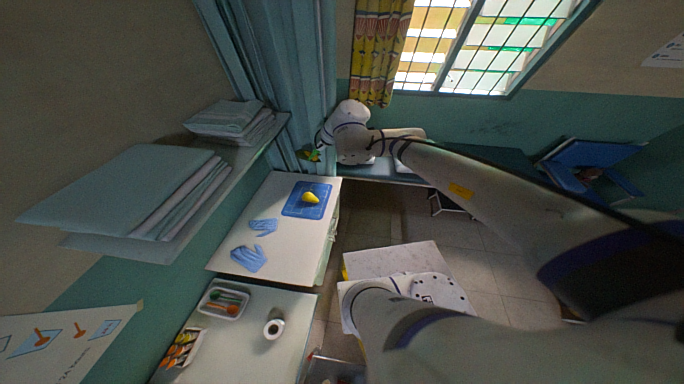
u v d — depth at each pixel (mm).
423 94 1352
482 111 1384
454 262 1561
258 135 616
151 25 456
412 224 1807
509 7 948
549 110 1306
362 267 820
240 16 566
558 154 1472
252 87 782
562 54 1024
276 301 788
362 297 389
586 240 134
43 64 320
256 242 863
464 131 1564
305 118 857
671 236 108
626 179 1411
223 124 526
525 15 944
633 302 109
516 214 187
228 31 610
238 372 643
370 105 1361
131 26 421
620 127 1340
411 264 829
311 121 828
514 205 192
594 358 72
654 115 1235
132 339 556
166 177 362
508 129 1487
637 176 1417
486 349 83
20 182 321
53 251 372
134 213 307
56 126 346
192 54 567
